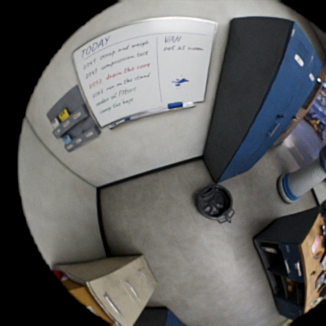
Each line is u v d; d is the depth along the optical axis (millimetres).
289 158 2031
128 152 983
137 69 403
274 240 730
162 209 1269
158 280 729
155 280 695
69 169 608
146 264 796
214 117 988
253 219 1294
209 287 738
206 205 1361
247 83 475
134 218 1142
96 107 440
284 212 1353
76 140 459
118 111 581
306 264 253
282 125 740
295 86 353
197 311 437
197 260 967
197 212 1303
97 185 1126
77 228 462
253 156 1114
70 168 616
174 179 1506
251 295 584
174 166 1602
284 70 256
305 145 2552
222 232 1187
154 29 199
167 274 808
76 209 573
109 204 1155
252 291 635
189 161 1651
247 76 446
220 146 1062
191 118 979
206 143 1383
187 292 670
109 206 1140
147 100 635
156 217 1203
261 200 1453
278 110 531
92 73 232
